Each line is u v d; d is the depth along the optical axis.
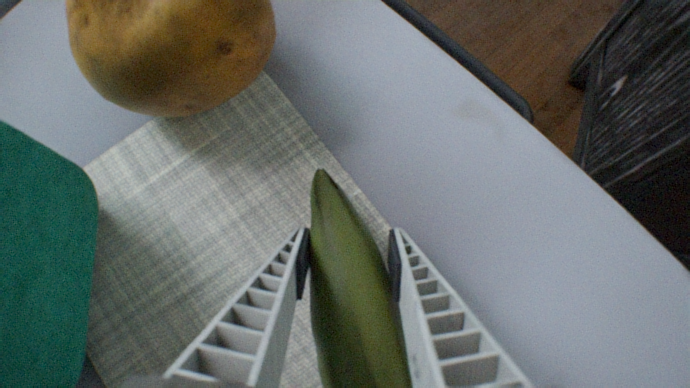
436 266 0.192
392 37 0.222
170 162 0.203
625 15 0.802
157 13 0.149
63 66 0.219
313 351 0.181
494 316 0.187
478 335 0.106
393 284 0.157
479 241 0.195
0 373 0.117
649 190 0.608
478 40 1.074
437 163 0.205
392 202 0.200
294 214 0.196
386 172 0.204
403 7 0.283
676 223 0.677
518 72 1.051
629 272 0.191
